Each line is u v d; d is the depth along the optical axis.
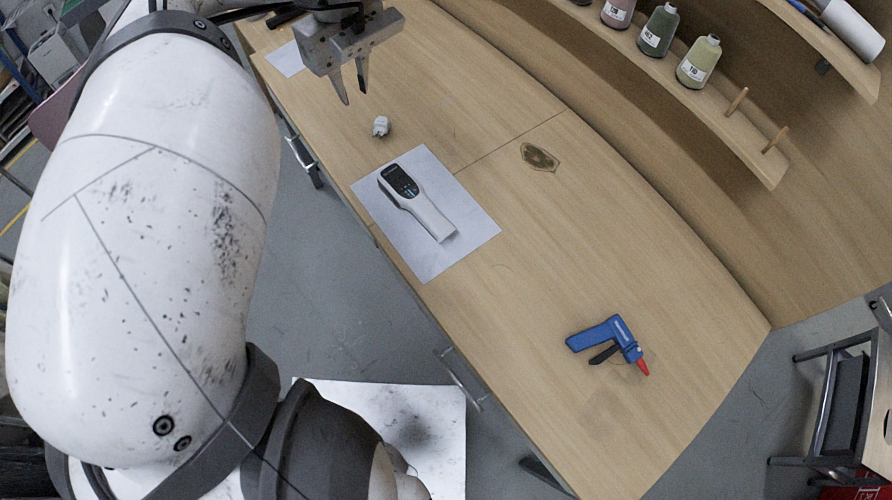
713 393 0.700
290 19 1.286
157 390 0.097
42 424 0.072
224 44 0.165
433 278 0.793
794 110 0.498
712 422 1.395
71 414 0.075
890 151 0.362
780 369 1.485
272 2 0.272
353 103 0.986
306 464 0.136
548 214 0.863
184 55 0.125
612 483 0.630
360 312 1.568
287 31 1.252
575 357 0.734
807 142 0.505
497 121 0.972
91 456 0.083
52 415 0.073
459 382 0.789
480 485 1.305
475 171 0.904
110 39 0.132
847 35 0.311
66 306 0.080
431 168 0.902
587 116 0.982
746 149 0.557
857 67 0.303
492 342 0.743
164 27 0.135
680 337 0.752
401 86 1.016
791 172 0.564
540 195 0.883
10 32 1.492
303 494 0.128
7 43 1.535
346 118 0.963
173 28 0.138
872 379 0.923
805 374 1.469
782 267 0.680
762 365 1.497
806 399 1.414
